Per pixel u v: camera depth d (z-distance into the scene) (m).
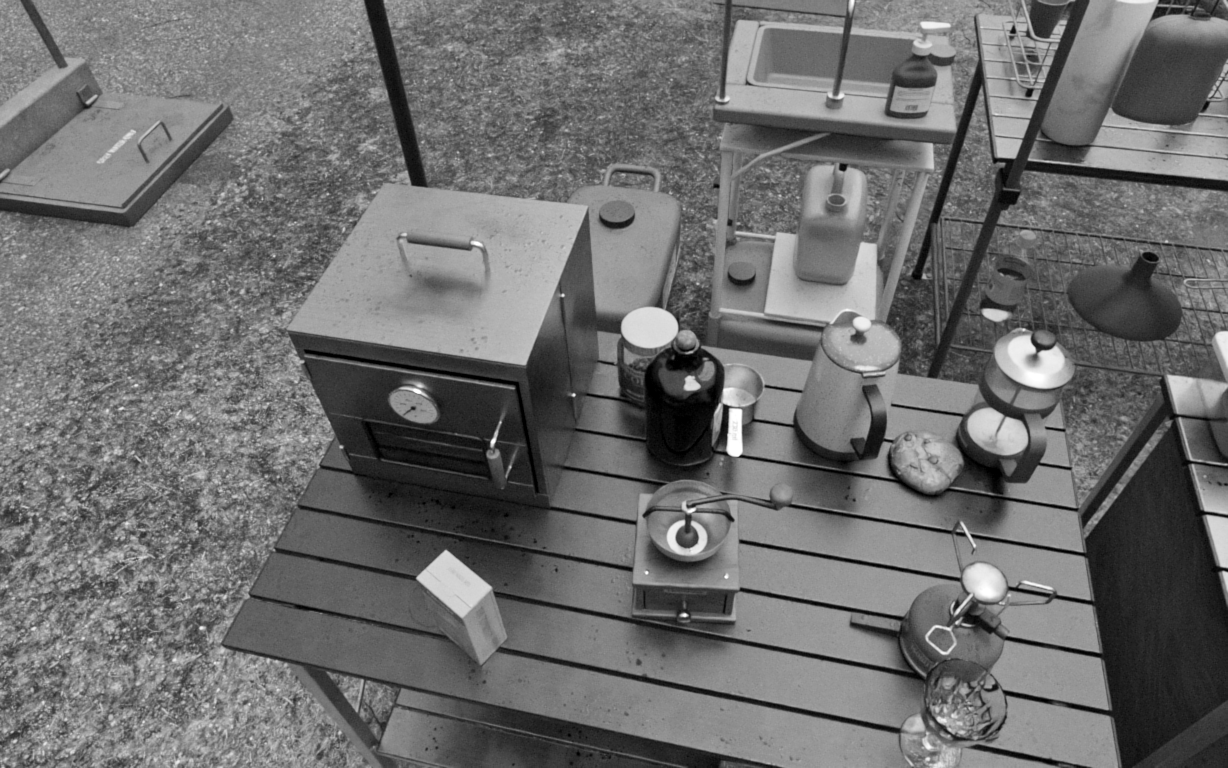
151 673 1.728
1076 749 0.911
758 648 0.995
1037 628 1.003
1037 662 0.975
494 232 1.066
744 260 2.145
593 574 1.065
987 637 0.923
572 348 1.126
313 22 3.653
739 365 1.227
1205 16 1.327
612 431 1.215
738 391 1.257
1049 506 1.121
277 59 3.441
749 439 1.200
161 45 3.551
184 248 2.643
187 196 2.826
